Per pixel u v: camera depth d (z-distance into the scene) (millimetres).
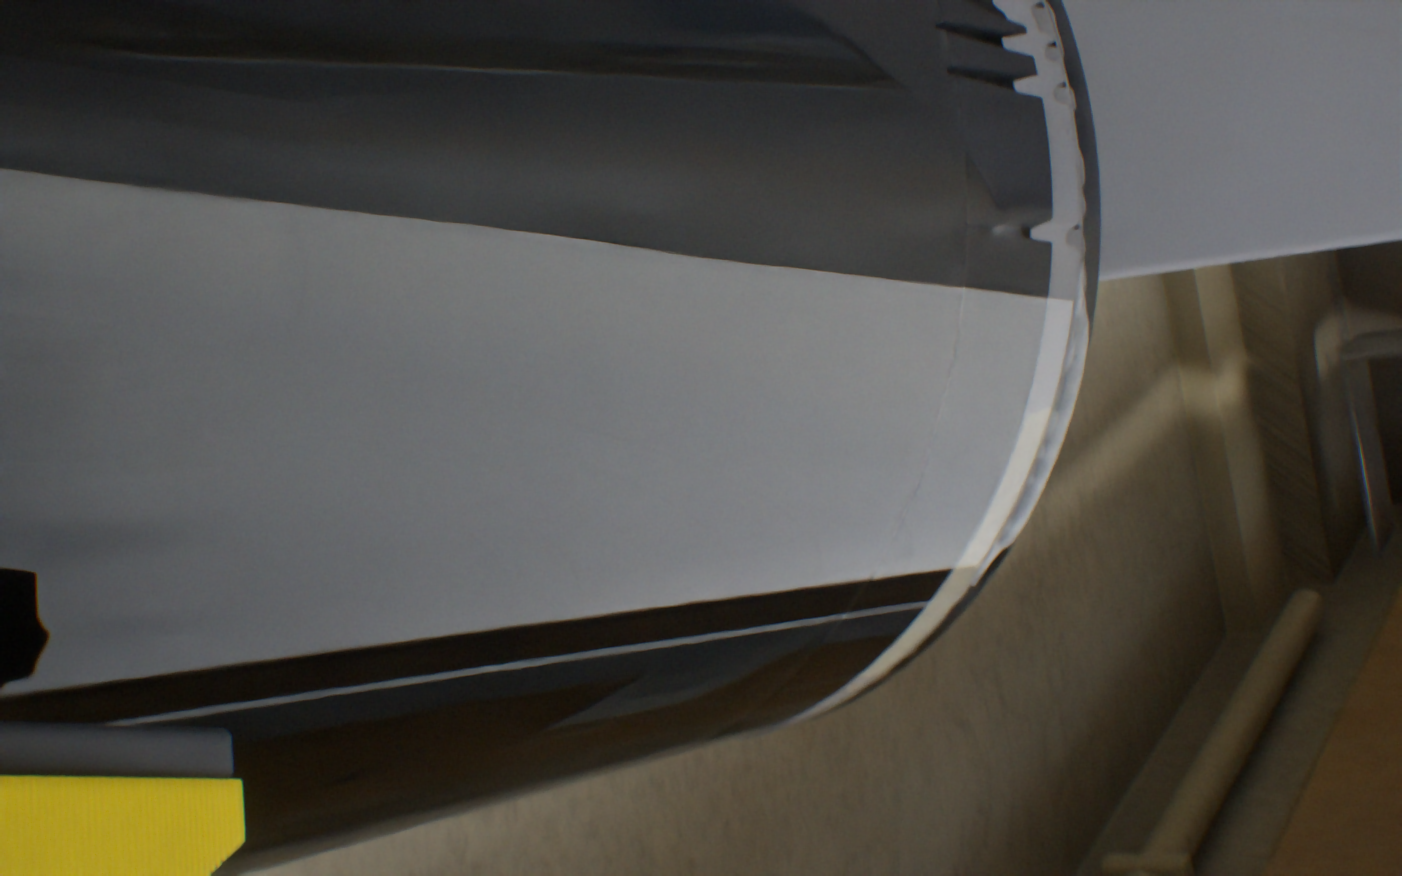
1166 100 189
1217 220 190
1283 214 188
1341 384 1117
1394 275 1126
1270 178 187
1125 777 870
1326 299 1108
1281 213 188
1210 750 841
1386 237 185
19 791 76
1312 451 1048
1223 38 186
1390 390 1142
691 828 565
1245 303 1038
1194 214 191
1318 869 730
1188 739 910
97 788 80
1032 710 789
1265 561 1036
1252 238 189
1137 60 189
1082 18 190
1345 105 183
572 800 517
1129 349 935
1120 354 923
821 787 633
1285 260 1041
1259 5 184
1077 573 847
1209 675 975
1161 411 966
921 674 705
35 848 76
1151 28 188
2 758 78
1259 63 185
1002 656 768
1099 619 864
